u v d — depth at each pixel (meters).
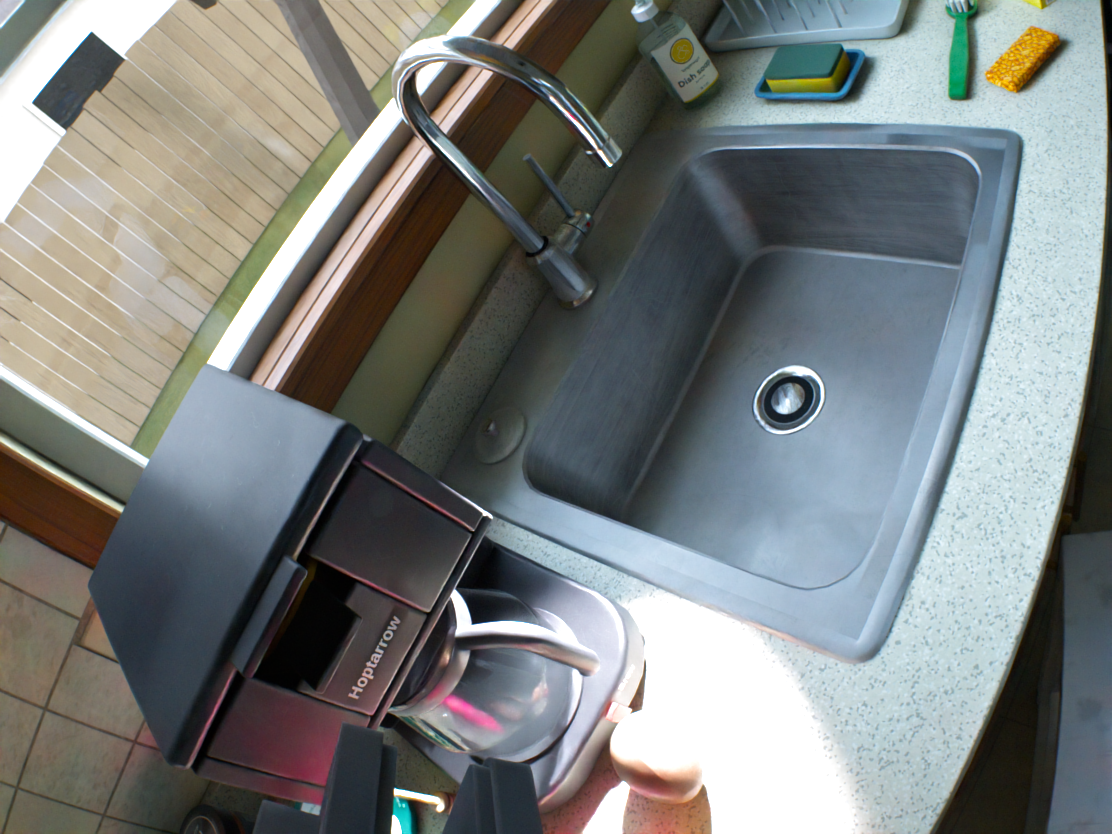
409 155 0.740
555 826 0.526
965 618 0.423
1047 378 0.457
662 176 0.848
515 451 0.763
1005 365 0.485
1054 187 0.515
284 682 0.443
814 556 0.691
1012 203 0.536
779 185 0.812
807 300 0.848
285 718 0.342
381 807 0.068
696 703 0.516
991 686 0.389
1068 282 0.474
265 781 0.339
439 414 0.797
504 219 0.732
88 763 0.586
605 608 0.557
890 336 0.753
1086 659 0.450
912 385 0.709
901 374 0.724
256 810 0.719
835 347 0.792
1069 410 0.435
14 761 0.527
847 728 0.438
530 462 0.756
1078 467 0.609
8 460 0.498
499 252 0.832
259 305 0.715
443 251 0.780
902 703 0.423
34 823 0.542
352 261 0.683
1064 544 0.508
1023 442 0.451
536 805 0.075
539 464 0.766
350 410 0.744
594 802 0.519
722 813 0.457
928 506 0.475
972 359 0.502
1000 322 0.503
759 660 0.504
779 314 0.864
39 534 0.526
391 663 0.383
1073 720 0.433
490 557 0.655
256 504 0.354
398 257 0.731
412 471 0.369
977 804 0.988
